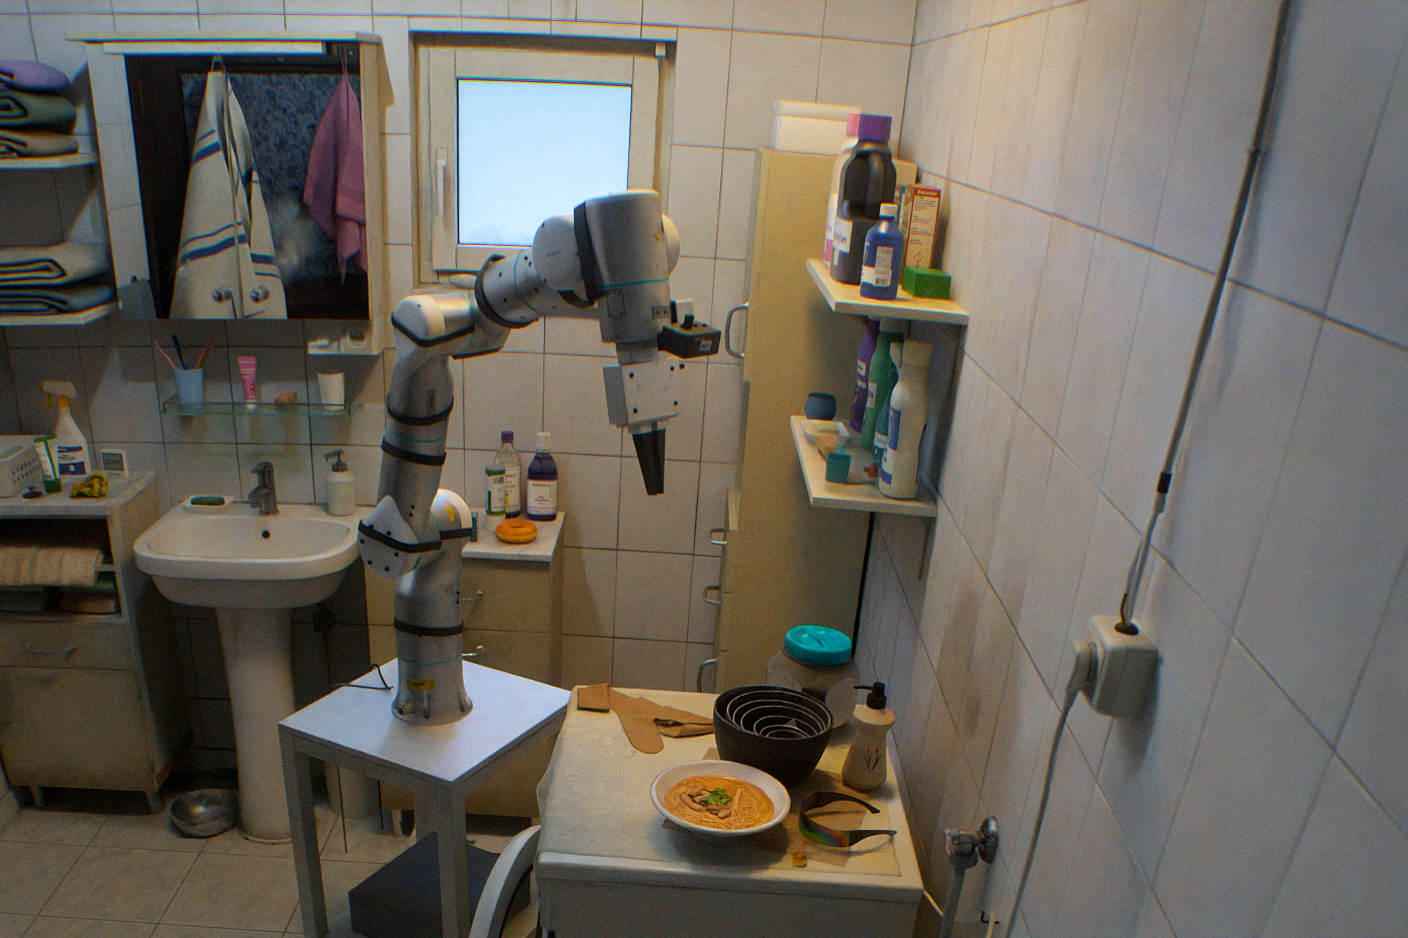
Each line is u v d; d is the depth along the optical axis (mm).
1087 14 1310
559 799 1915
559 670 3350
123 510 2931
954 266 2004
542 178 2725
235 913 3059
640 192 1470
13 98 2366
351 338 2794
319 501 3138
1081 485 1328
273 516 3054
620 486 3098
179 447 3054
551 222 1546
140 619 3107
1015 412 1606
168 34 2304
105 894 3094
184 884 3149
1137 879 1125
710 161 2627
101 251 2760
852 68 2496
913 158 2410
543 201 2756
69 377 2944
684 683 3421
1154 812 1093
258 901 3106
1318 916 794
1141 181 1144
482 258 2812
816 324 2502
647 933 1848
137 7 2448
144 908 3055
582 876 1789
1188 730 1025
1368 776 739
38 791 3389
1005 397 1659
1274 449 873
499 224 2790
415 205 2737
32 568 2908
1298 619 836
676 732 2116
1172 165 1065
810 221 2377
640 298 1526
